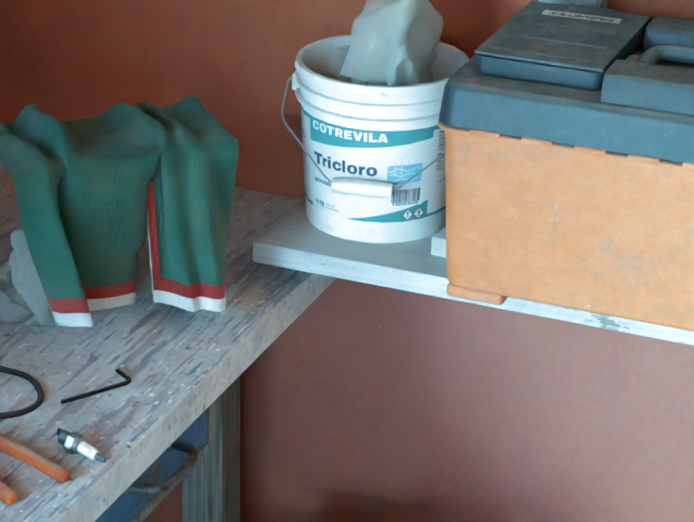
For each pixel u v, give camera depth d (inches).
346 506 101.53
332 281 89.69
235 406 98.47
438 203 84.88
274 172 95.36
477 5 87.87
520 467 96.50
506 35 77.86
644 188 73.93
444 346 95.48
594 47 76.68
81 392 76.01
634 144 73.21
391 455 99.19
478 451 97.08
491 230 77.28
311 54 86.01
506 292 78.24
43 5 96.75
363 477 100.40
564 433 94.77
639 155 73.24
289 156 94.68
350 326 97.13
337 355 98.10
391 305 95.74
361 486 100.67
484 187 76.57
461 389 96.06
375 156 82.48
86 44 96.67
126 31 95.49
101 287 78.84
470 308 94.09
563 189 75.27
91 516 69.81
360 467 100.23
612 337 91.74
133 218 78.46
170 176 78.51
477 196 76.86
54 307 76.83
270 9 91.97
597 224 75.35
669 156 72.83
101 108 97.80
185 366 78.28
